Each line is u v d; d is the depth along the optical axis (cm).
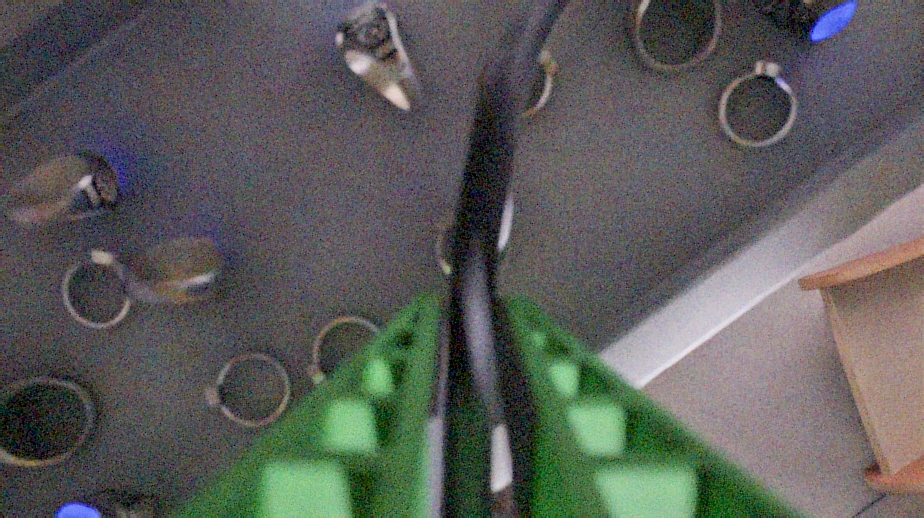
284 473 5.1
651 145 18.3
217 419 18.5
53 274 19.0
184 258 17.6
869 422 106.1
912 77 18.0
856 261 111.9
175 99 19.1
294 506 5.2
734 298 15.8
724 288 15.8
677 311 15.8
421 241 18.5
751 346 121.8
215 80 19.1
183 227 18.9
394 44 16.5
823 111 18.1
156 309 18.8
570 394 6.7
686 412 121.7
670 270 18.0
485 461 10.6
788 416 120.7
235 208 18.8
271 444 5.4
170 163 19.0
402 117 18.7
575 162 18.4
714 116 18.2
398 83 16.6
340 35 17.4
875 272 102.6
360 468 5.1
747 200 18.0
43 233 19.1
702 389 121.8
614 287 18.1
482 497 10.3
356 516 5.2
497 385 18.1
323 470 5.1
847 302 108.8
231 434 18.4
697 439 5.7
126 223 19.0
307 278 18.6
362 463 5.1
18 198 17.2
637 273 18.1
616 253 18.2
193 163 19.0
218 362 18.6
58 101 19.3
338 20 19.0
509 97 11.2
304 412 6.1
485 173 10.6
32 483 18.7
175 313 18.7
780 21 17.8
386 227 18.5
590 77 18.5
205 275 16.2
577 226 18.3
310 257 18.6
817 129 18.1
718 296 15.8
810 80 18.1
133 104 19.2
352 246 18.6
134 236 18.9
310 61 18.9
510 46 11.8
